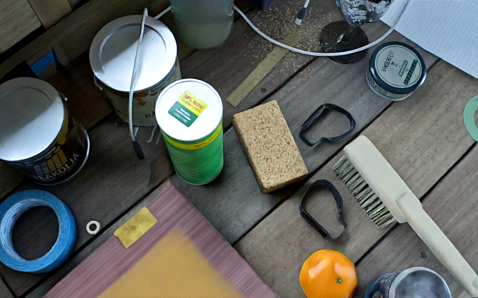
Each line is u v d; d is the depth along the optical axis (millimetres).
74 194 642
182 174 617
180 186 648
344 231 633
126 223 593
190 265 580
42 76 680
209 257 584
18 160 537
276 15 733
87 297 566
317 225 617
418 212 572
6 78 627
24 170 578
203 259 583
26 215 632
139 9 724
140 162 658
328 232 615
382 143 672
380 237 632
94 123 674
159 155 661
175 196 606
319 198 646
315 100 690
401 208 579
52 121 550
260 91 693
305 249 625
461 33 708
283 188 650
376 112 686
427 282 506
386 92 676
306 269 580
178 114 489
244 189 648
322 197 647
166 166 656
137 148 626
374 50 677
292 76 709
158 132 671
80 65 701
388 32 664
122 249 585
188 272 577
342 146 674
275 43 713
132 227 592
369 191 622
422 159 665
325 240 629
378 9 575
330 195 648
